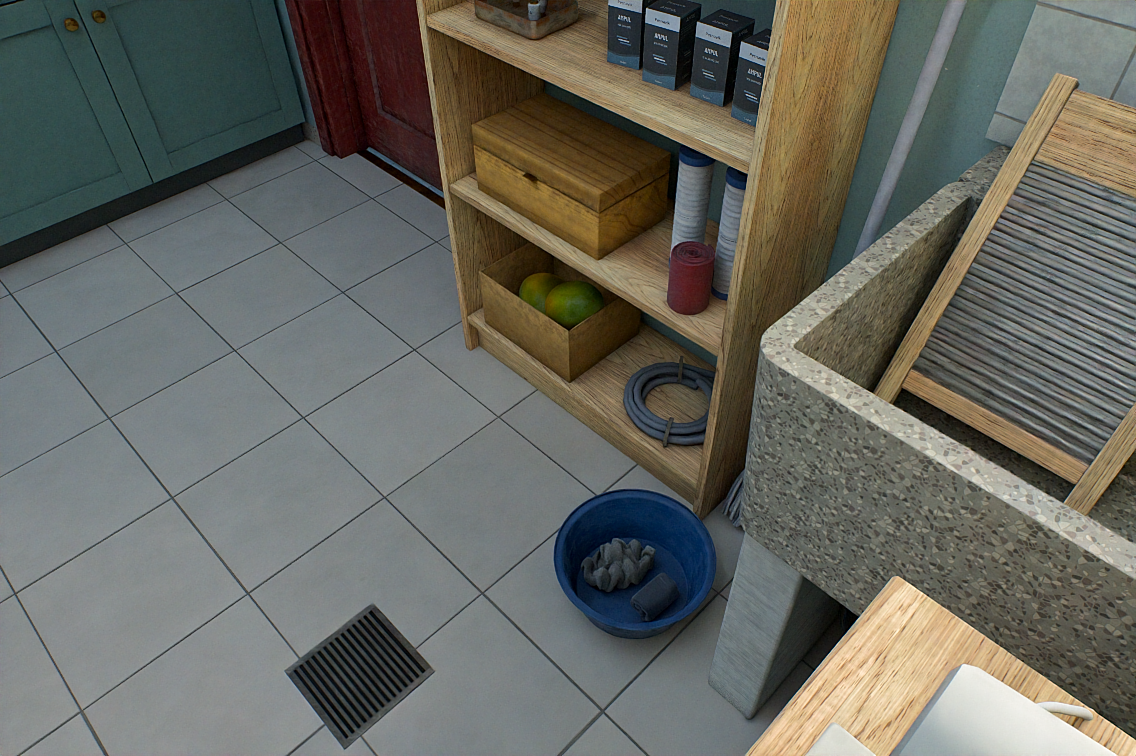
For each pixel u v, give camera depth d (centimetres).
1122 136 95.3
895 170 119.8
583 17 149.2
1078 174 98.3
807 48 104.7
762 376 89.1
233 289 231.0
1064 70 105.7
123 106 235.2
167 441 191.7
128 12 224.6
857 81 119.9
